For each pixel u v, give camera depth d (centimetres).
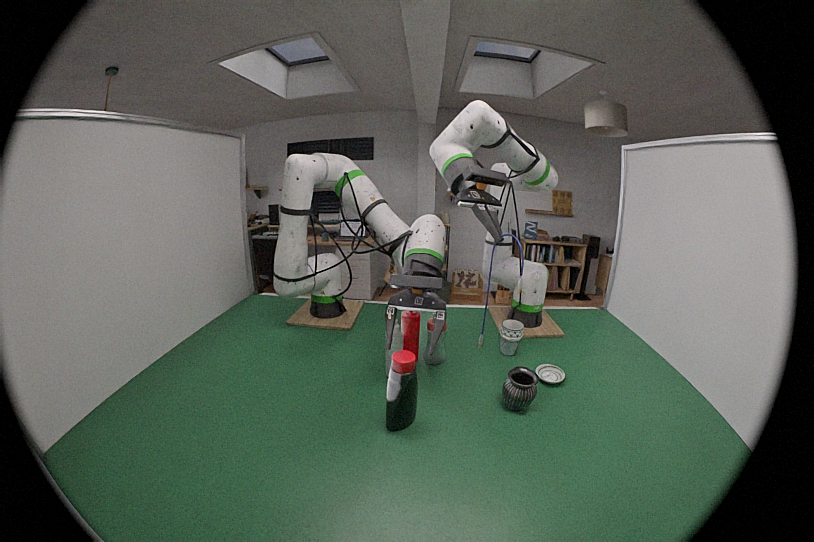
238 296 128.2
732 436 25.7
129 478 29.8
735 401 30.8
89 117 38.1
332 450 52.1
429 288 63.6
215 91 195.3
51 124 26.4
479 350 92.3
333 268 110.8
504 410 63.2
